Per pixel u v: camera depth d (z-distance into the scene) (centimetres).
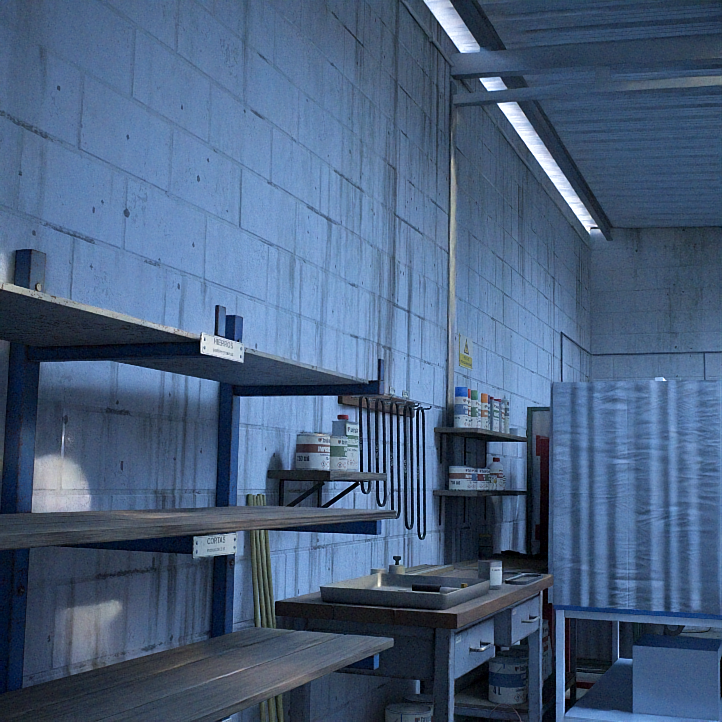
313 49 372.0
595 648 656.8
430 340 494.3
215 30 305.0
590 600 450.2
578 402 461.5
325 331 376.8
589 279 950.2
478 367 575.6
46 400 230.1
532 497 682.0
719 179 780.0
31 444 217.7
